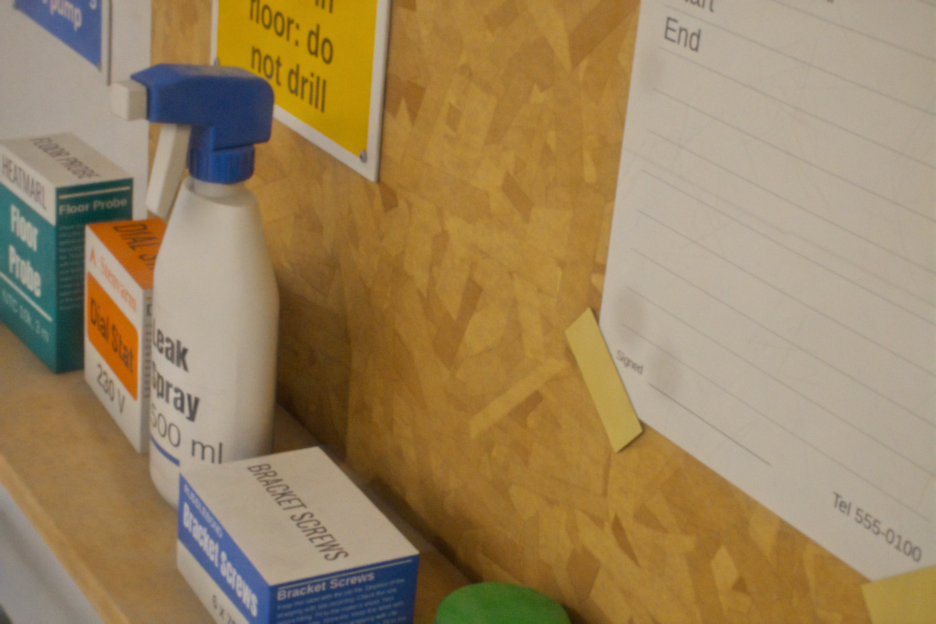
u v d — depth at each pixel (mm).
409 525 941
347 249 959
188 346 886
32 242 1060
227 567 818
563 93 771
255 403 889
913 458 623
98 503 932
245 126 861
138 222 1033
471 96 834
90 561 880
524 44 791
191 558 860
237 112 855
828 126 632
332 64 936
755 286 679
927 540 623
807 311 657
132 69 1228
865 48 612
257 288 869
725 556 723
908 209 606
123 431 1004
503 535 866
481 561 887
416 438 925
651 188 726
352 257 956
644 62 718
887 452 633
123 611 843
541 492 832
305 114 970
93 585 867
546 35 776
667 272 725
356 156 928
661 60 709
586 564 809
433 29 853
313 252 994
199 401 892
